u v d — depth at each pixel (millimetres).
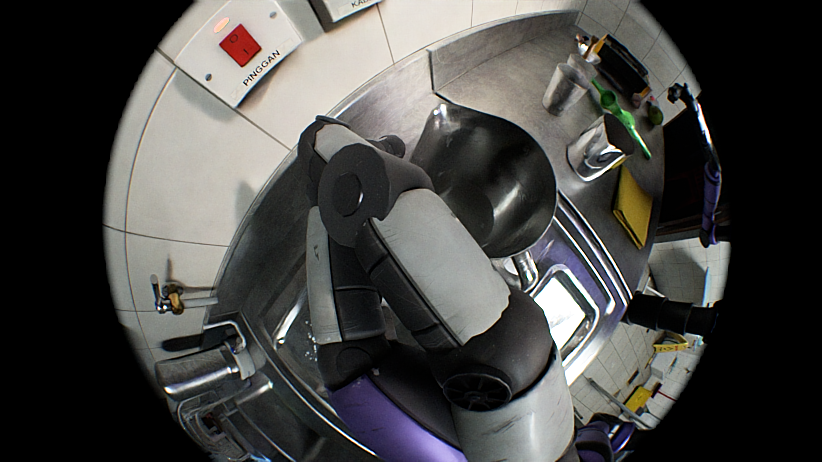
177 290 113
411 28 170
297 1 60
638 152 234
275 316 289
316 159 57
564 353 204
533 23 254
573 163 245
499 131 144
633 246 214
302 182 251
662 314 207
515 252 118
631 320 377
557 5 206
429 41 210
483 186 258
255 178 188
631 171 234
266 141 167
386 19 139
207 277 183
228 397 140
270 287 293
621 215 218
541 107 282
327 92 184
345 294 57
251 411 281
